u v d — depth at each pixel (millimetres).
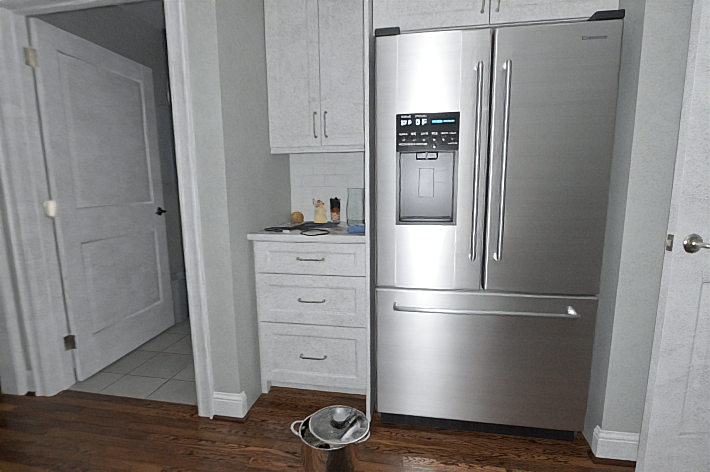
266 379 1983
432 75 1436
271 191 2137
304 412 1879
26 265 1906
